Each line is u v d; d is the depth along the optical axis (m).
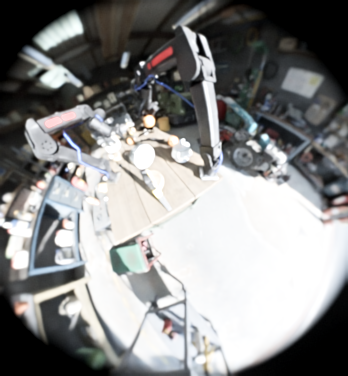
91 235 1.032
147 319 0.247
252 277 0.448
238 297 0.368
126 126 1.982
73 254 0.676
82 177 2.028
